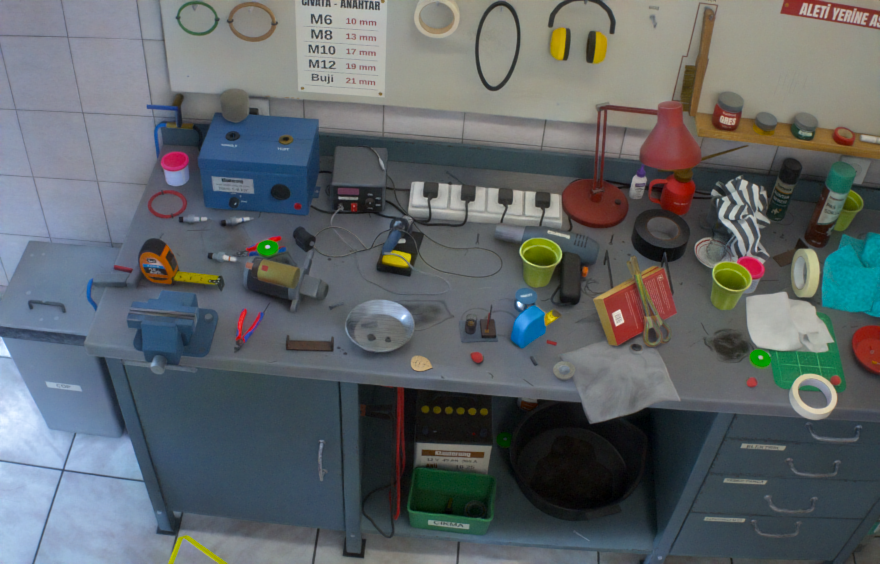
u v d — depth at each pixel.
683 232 2.395
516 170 2.581
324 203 2.467
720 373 2.160
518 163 2.564
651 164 2.101
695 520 2.537
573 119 2.429
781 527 2.547
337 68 2.368
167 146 2.591
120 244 2.899
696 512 2.513
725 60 2.267
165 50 2.395
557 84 2.359
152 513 2.822
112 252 2.797
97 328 2.152
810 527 2.543
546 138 2.519
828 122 2.365
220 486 2.570
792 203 2.572
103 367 2.730
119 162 2.668
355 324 2.180
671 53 2.268
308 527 2.829
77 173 2.706
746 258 2.326
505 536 2.699
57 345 2.644
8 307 2.631
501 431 2.942
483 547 2.816
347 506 2.589
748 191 2.357
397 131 2.536
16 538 2.721
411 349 2.164
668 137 2.080
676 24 2.211
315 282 2.197
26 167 2.700
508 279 2.323
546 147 2.540
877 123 2.350
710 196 2.569
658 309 2.210
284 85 2.414
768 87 2.309
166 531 2.778
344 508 2.733
